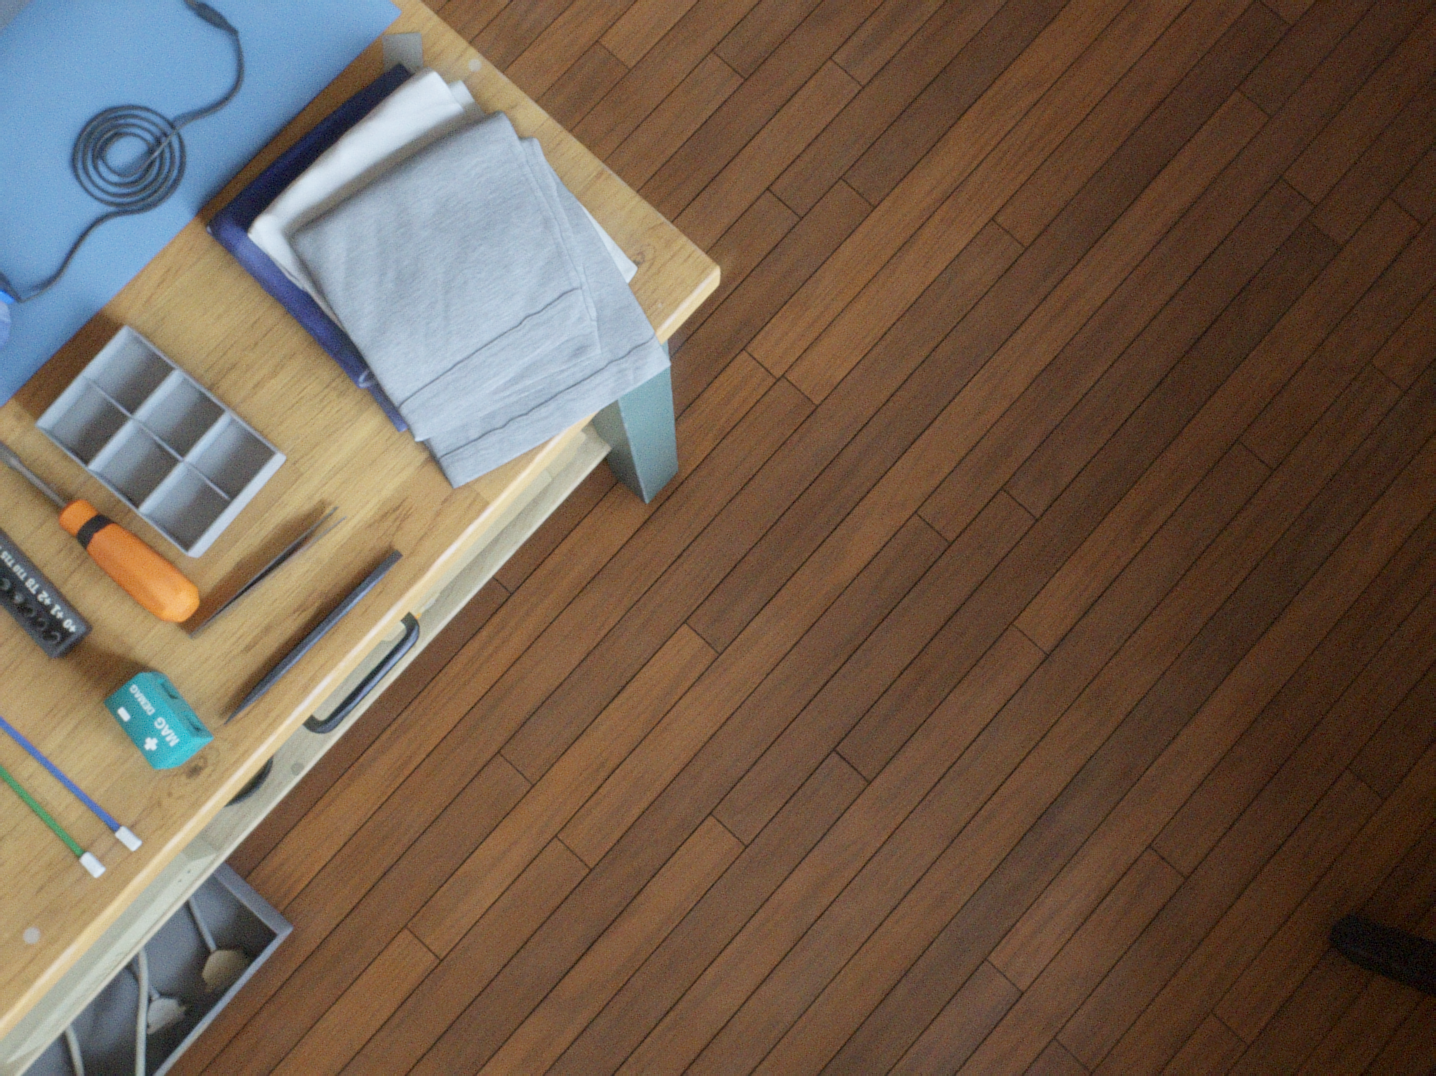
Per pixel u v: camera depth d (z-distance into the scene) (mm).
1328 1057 1488
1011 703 1535
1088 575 1556
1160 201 1618
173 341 801
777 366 1584
